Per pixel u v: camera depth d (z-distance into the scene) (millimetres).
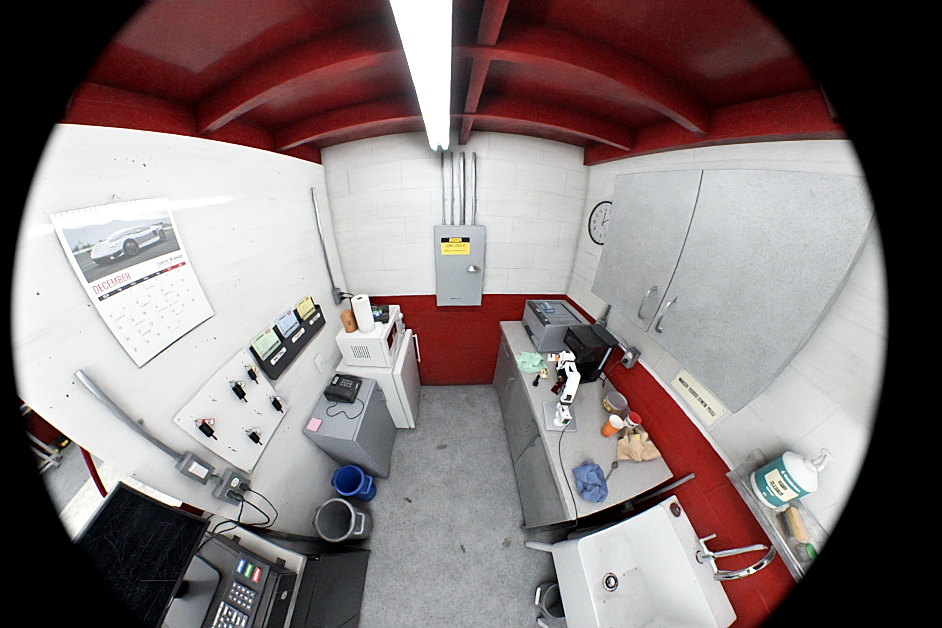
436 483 1254
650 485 459
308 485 791
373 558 742
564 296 1587
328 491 948
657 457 548
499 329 1766
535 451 922
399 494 1164
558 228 1283
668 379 603
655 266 491
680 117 252
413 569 709
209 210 380
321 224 1111
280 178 686
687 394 492
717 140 226
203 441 327
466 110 580
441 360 1963
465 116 620
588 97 439
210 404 388
